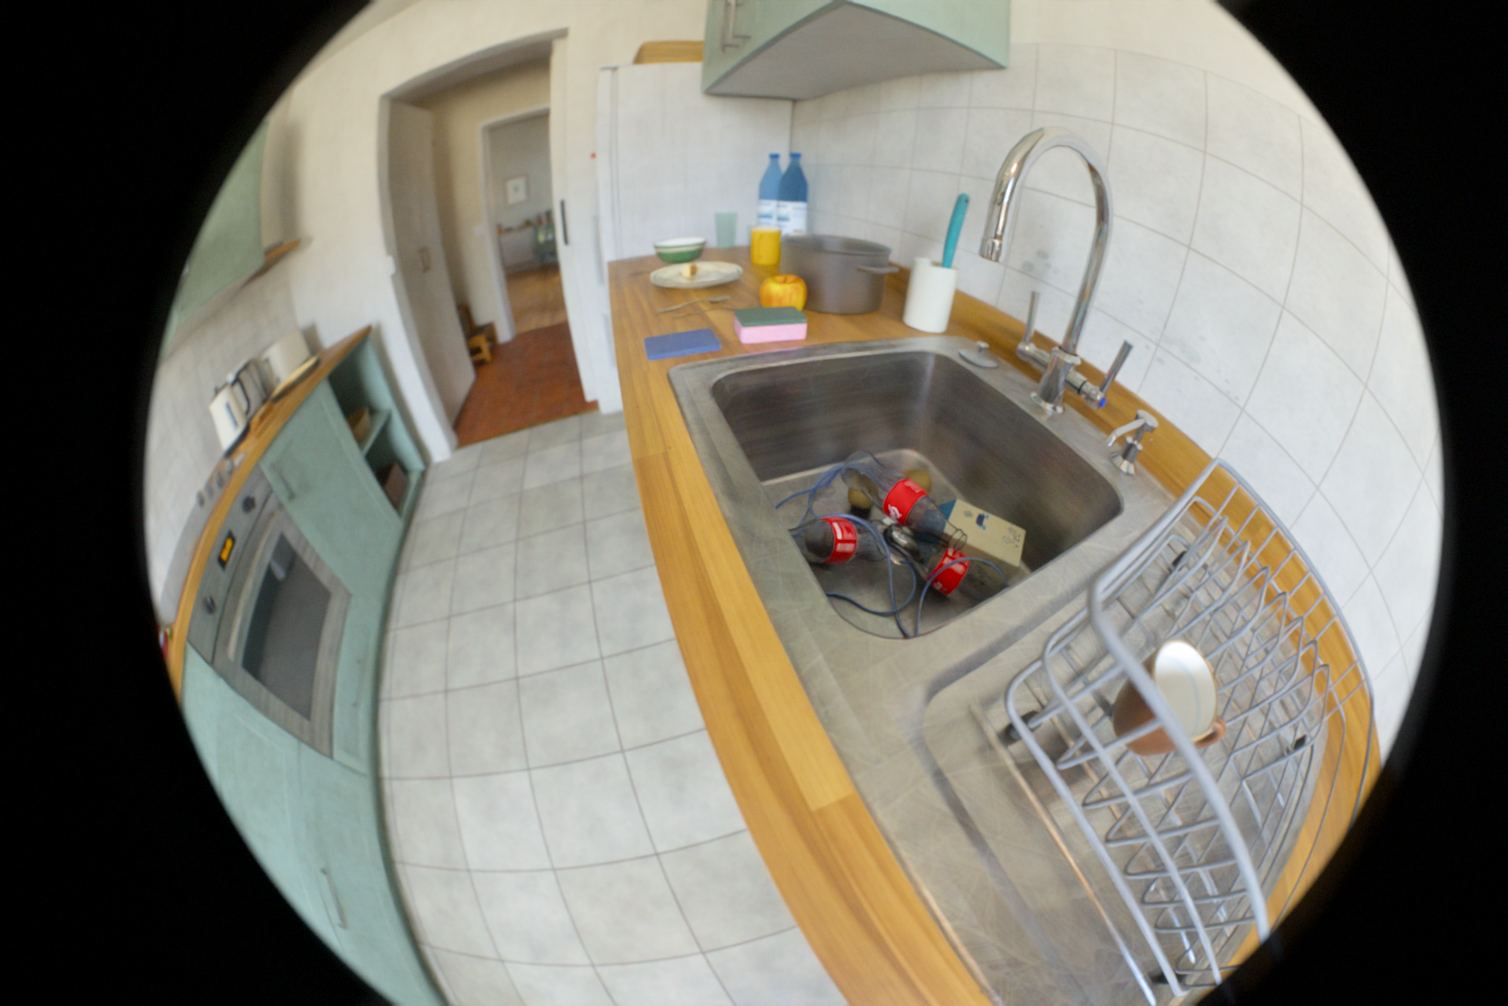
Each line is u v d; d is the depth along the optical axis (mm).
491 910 421
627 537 1435
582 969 373
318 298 772
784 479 607
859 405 586
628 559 1362
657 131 842
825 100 784
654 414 397
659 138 861
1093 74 228
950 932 101
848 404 577
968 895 117
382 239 867
